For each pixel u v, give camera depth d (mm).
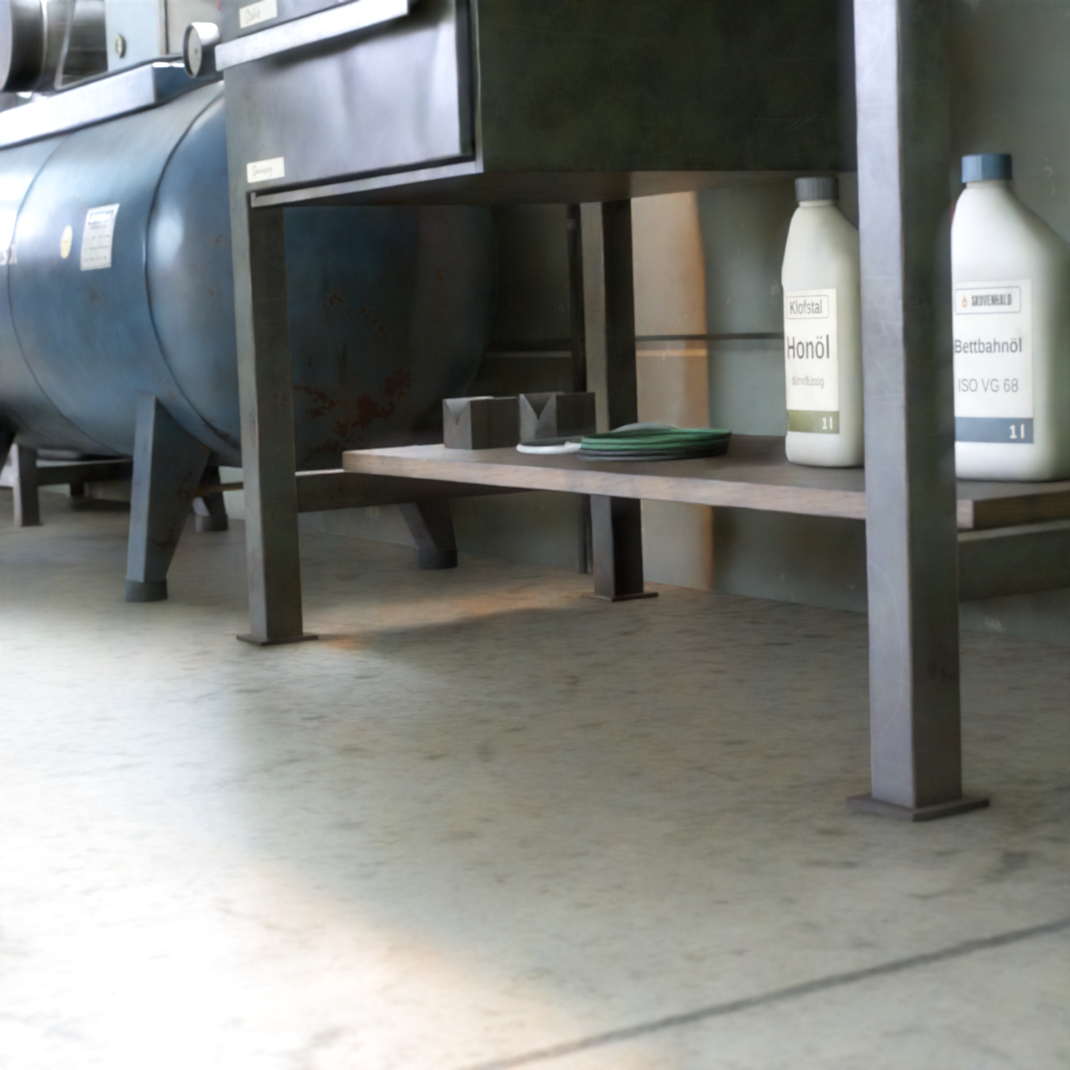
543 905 1277
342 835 1471
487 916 1259
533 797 1561
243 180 2291
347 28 1983
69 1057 1045
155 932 1255
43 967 1195
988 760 1620
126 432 2984
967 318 1674
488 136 1891
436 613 2544
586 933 1216
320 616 2561
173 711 1971
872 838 1402
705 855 1377
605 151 1954
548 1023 1065
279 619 2363
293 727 1869
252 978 1159
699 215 2608
